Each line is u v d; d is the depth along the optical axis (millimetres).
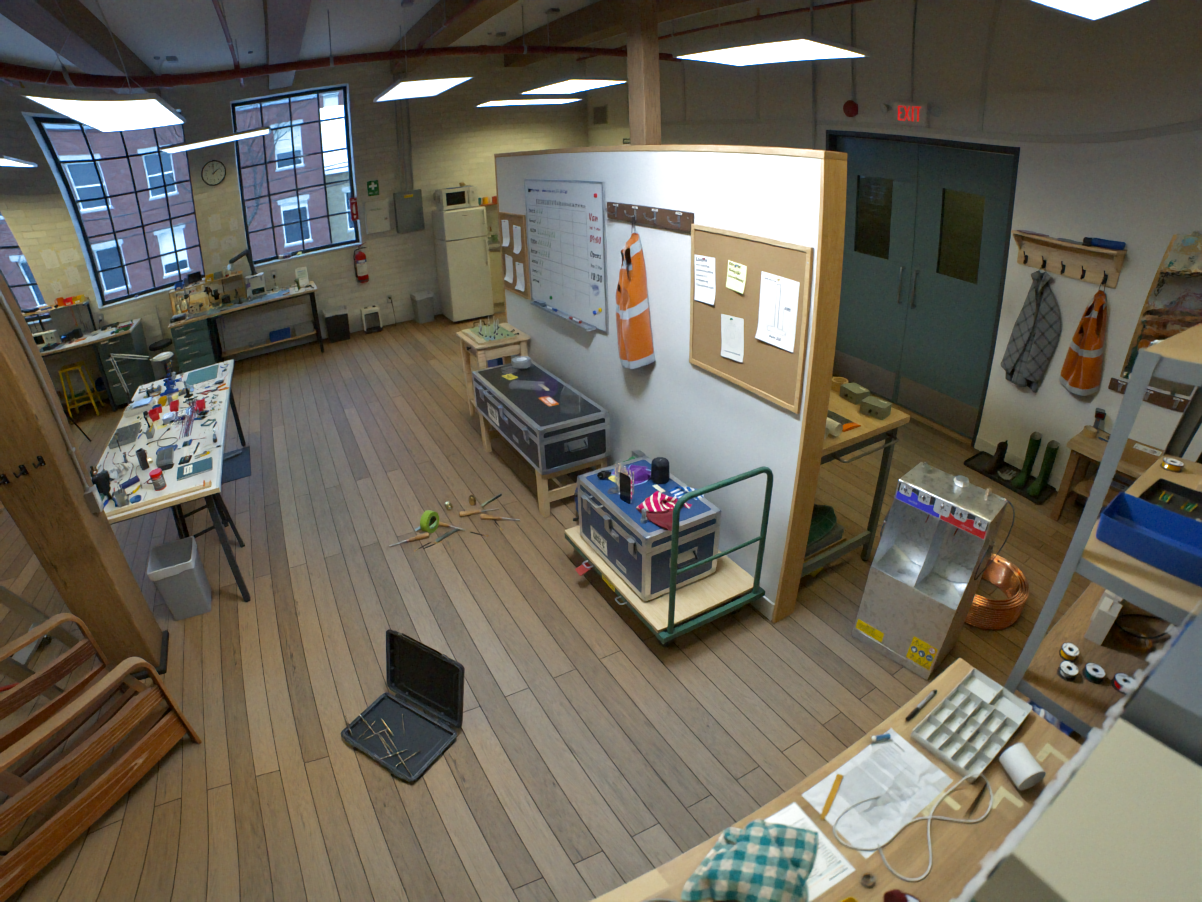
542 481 3638
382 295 7780
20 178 5042
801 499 2551
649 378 3335
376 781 2099
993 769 1087
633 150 2867
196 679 2493
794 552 2687
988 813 997
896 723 1259
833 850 993
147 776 1973
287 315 7241
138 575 3197
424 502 3953
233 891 1611
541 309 4379
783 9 4560
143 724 1987
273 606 3021
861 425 2733
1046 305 3387
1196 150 2552
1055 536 3226
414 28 5313
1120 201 2838
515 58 6852
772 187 2165
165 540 3553
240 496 4069
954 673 1366
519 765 2200
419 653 2400
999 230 3695
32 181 5090
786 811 1095
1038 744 1120
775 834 1018
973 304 4106
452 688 2336
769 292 2339
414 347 6966
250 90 5810
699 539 2745
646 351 3183
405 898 1655
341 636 2840
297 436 4943
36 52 4492
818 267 2085
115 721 1792
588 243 3509
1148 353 889
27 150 4992
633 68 2673
